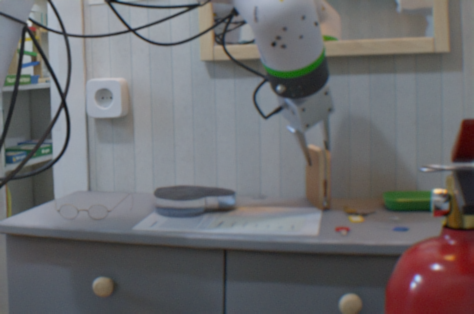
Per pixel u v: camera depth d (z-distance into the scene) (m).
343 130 1.312
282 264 1.051
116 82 1.496
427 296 0.573
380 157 1.279
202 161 1.449
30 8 0.896
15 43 0.890
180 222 1.192
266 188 1.387
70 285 1.224
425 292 0.576
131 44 1.515
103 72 1.548
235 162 1.416
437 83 1.225
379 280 0.980
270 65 1.095
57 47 1.597
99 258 1.197
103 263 1.194
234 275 1.087
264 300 1.065
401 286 0.605
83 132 1.561
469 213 0.525
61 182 1.602
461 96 1.203
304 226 1.098
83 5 1.565
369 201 1.248
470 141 0.557
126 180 1.529
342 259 1.007
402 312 0.595
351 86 1.303
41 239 1.248
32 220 1.271
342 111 1.313
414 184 1.249
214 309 1.104
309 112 1.146
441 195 0.609
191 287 1.121
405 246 0.945
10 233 1.255
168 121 1.482
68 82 0.982
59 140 1.601
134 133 1.518
